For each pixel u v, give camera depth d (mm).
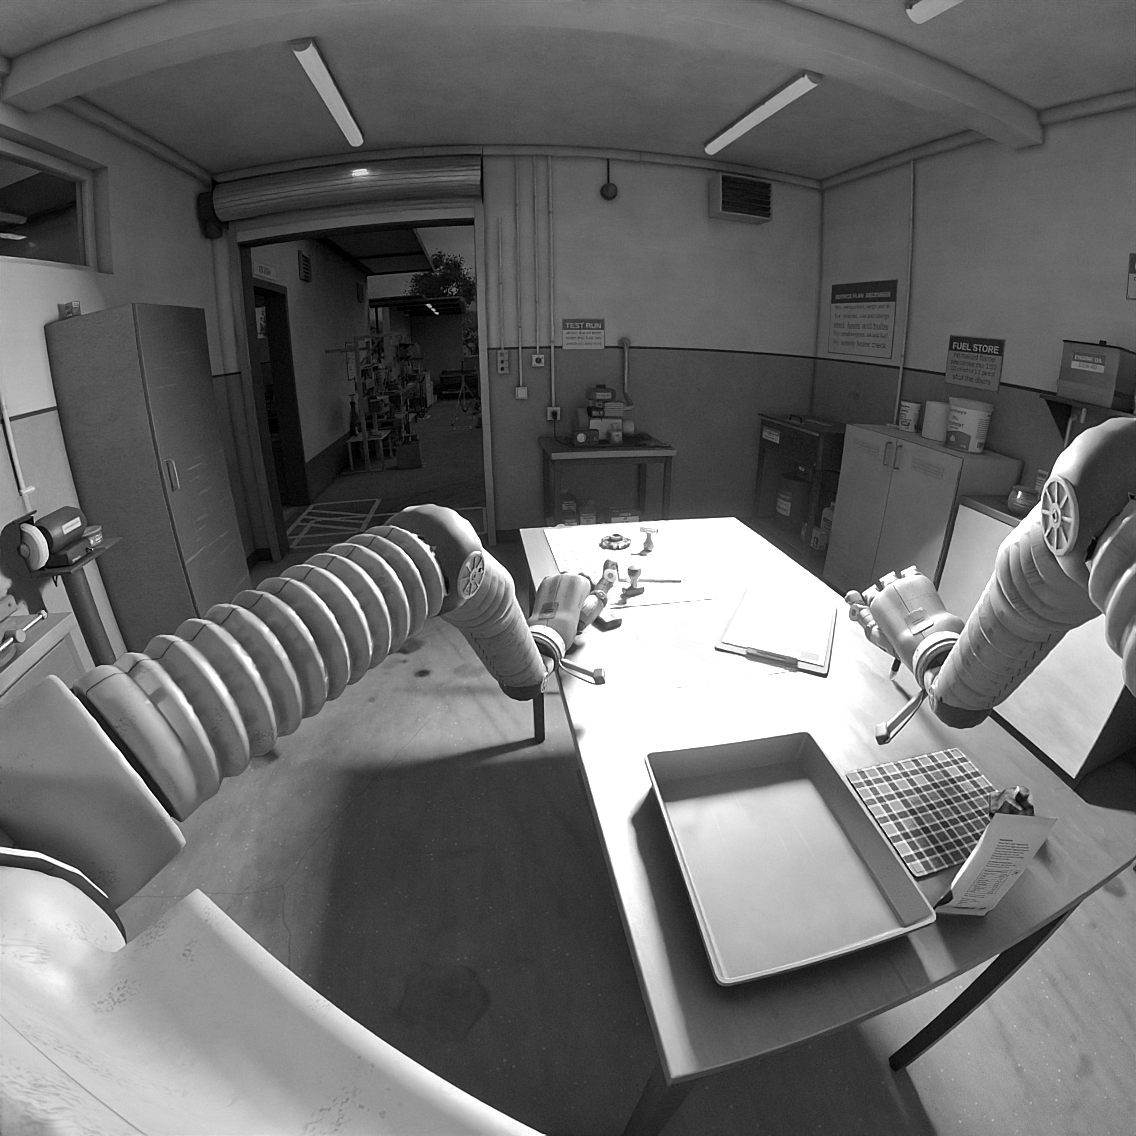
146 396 1681
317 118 2158
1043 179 1561
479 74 1911
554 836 1595
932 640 602
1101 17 697
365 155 2749
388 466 6638
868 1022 939
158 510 1859
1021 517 1709
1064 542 223
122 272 1944
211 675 269
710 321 3550
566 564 1438
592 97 2186
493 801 1736
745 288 3476
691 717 850
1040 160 1536
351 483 5887
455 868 1476
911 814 611
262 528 3681
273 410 4730
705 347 3624
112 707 220
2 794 159
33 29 796
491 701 2258
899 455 2412
